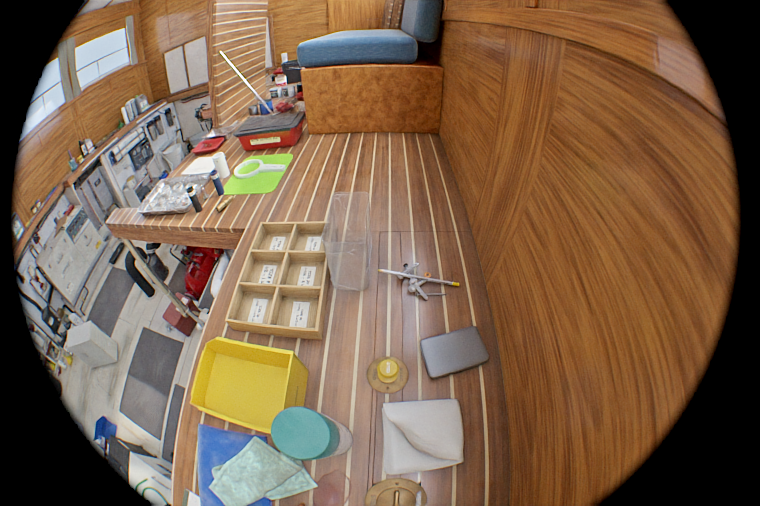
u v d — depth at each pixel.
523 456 0.235
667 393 0.063
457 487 0.244
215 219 0.738
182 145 3.448
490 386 0.385
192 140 3.101
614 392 0.130
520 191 0.401
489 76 0.487
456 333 0.461
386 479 0.269
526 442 0.246
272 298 0.535
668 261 0.106
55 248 1.043
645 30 0.079
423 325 0.494
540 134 0.322
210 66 0.997
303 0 2.256
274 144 1.049
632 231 0.155
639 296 0.136
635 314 0.137
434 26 0.814
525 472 0.207
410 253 0.632
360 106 1.050
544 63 0.273
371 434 0.336
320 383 0.407
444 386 0.397
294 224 0.658
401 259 0.620
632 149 0.148
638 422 0.079
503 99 0.436
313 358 0.444
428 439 0.295
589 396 0.164
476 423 0.335
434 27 0.817
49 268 0.924
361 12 2.359
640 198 0.144
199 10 2.119
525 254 0.380
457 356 0.425
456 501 0.221
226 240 0.745
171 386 1.137
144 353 1.262
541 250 0.331
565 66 0.227
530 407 0.274
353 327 0.495
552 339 0.270
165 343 1.371
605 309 0.182
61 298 1.209
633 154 0.148
